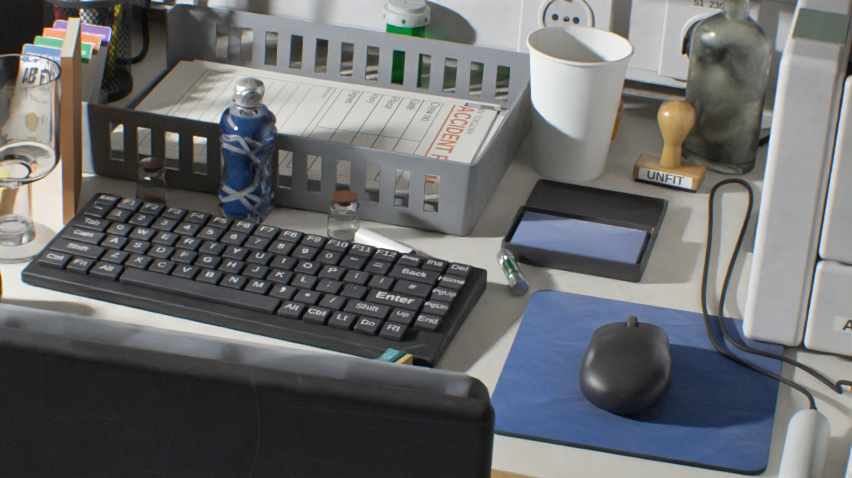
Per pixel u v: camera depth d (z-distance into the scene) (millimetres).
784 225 1413
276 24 1831
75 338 1172
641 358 1354
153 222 1538
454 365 1411
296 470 1174
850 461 1272
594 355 1365
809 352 1459
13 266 1502
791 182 1398
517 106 1691
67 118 1528
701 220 1650
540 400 1368
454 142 1708
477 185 1578
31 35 1829
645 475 1298
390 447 1152
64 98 1521
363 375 1166
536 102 1685
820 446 1297
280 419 1157
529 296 1511
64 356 1165
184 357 1160
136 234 1516
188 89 1778
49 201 1606
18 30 1798
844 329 1429
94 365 1163
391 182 1585
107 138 1634
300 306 1438
